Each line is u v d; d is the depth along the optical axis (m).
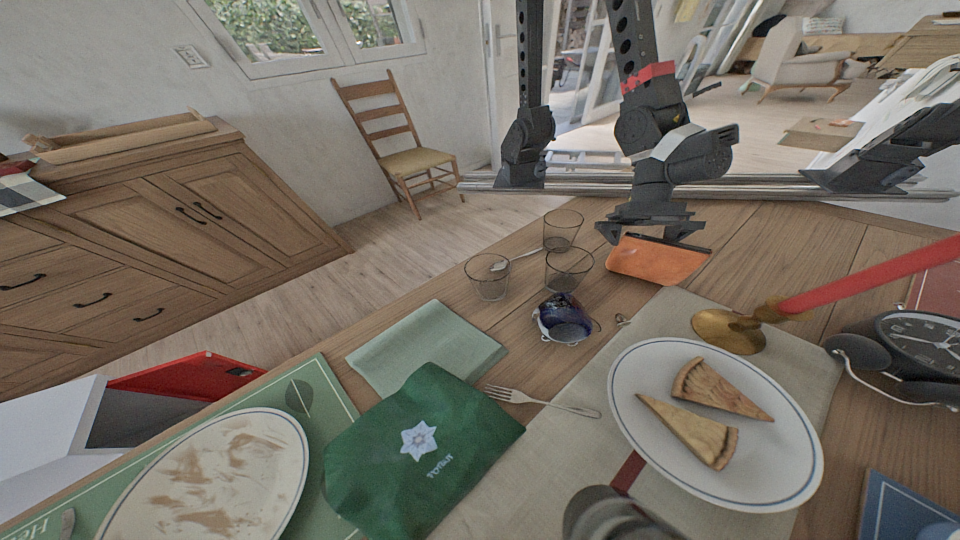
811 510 0.240
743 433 0.266
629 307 0.413
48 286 0.886
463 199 1.949
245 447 0.299
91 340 1.065
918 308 0.373
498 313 0.421
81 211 0.827
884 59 1.062
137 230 0.935
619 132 0.357
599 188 0.635
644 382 0.308
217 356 0.773
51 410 0.578
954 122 0.414
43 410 0.577
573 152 1.945
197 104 1.094
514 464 0.278
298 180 1.529
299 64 1.208
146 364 1.156
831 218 0.536
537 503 0.255
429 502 0.242
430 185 2.179
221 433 0.307
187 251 1.073
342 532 0.247
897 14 3.476
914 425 0.280
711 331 0.364
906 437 0.273
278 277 1.412
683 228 0.363
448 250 1.586
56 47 0.831
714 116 3.011
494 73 1.622
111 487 0.284
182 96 1.055
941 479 0.249
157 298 1.115
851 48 3.594
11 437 0.536
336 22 1.193
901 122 0.476
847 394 0.305
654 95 0.310
